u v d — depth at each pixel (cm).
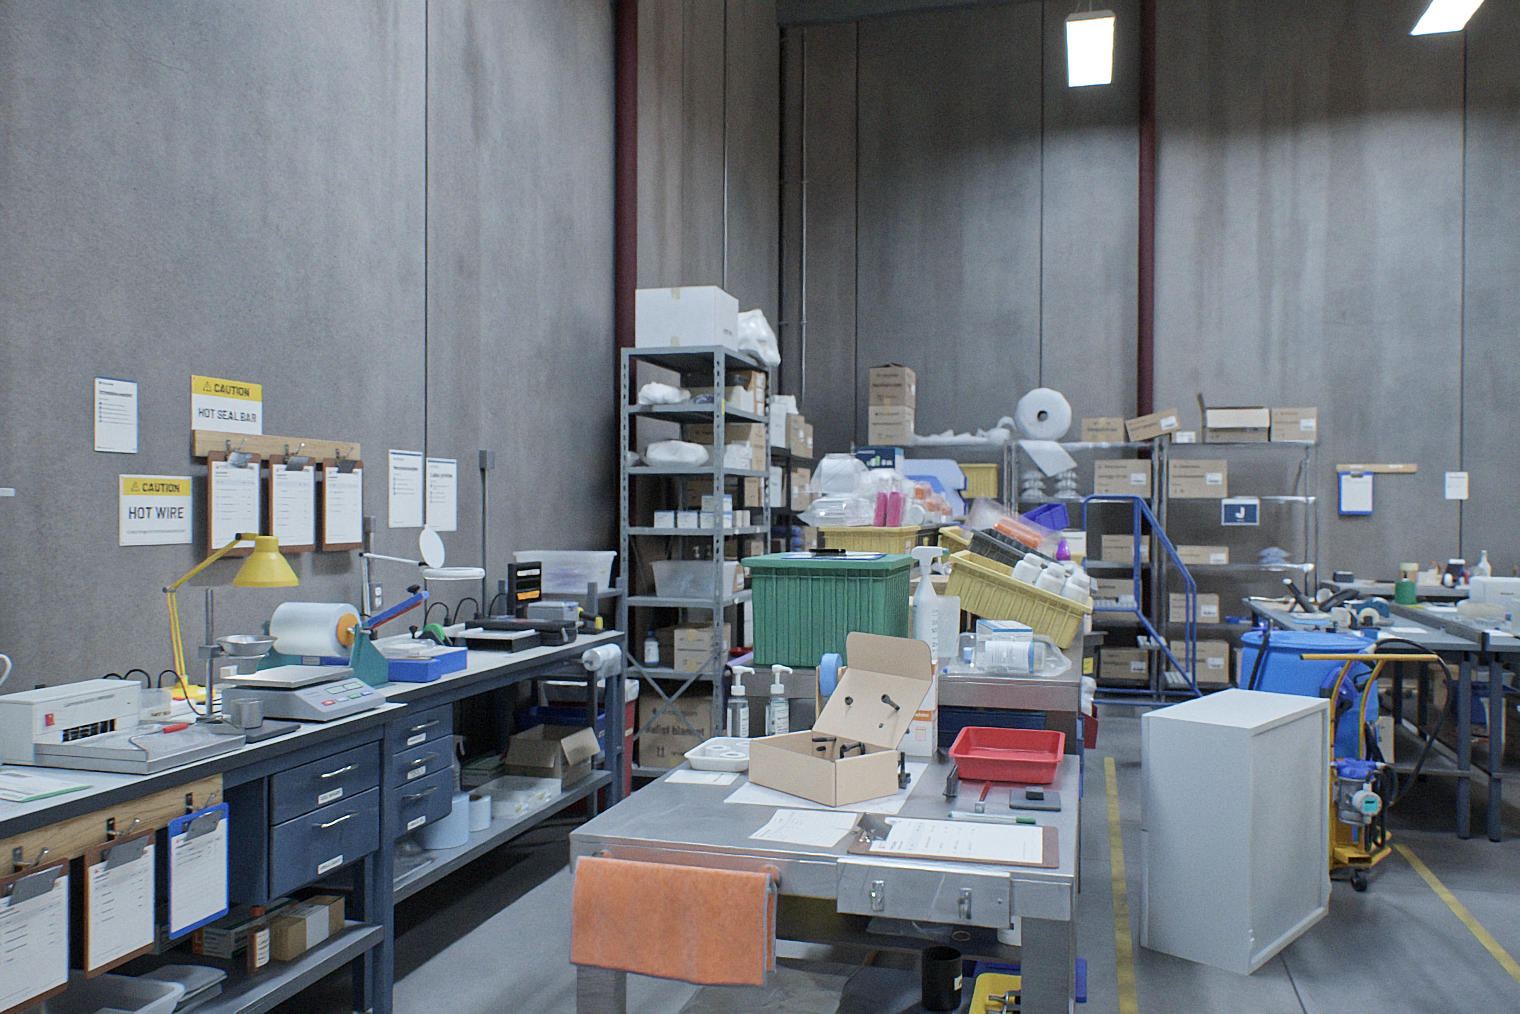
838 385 984.2
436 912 412.3
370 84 431.3
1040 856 178.4
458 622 493.9
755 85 923.9
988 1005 243.7
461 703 487.9
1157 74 914.5
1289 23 888.8
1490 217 853.6
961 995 244.2
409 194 456.4
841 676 258.4
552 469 579.3
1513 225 849.7
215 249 355.5
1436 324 863.5
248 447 367.7
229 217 361.2
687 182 770.0
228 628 361.9
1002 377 947.9
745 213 899.5
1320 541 885.5
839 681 258.8
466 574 400.9
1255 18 895.2
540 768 461.2
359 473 419.0
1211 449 905.8
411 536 459.3
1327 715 412.8
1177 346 911.9
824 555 284.0
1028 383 942.4
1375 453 875.0
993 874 171.7
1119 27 921.8
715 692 573.6
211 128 353.6
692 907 177.5
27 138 292.5
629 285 643.5
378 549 438.0
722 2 840.3
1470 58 856.3
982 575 317.9
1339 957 374.4
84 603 310.0
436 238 475.4
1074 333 932.6
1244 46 897.4
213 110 354.3
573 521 603.3
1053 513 646.2
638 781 610.2
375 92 434.3
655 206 713.8
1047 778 225.9
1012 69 944.1
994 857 177.8
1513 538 851.1
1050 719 266.7
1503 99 850.8
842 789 208.6
